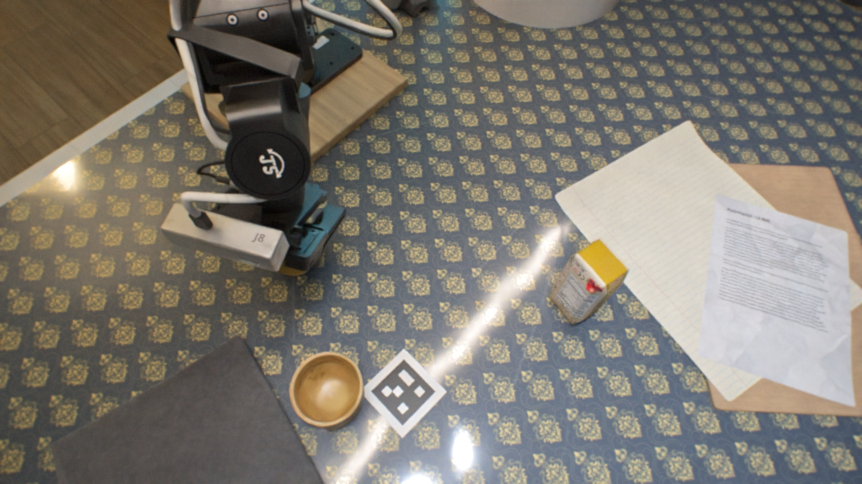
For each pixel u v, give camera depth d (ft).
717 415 1.633
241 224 1.272
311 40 1.251
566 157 2.115
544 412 1.633
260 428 1.580
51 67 5.564
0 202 2.001
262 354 1.715
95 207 1.982
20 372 1.680
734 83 2.322
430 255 1.896
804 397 1.649
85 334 1.742
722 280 1.836
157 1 6.091
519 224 1.962
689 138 2.134
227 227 1.266
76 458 1.535
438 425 1.612
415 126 2.187
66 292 1.814
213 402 1.615
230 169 1.134
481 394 1.658
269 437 1.567
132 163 2.083
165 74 5.528
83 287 1.824
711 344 1.727
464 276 1.856
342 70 2.254
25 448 1.570
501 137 2.162
